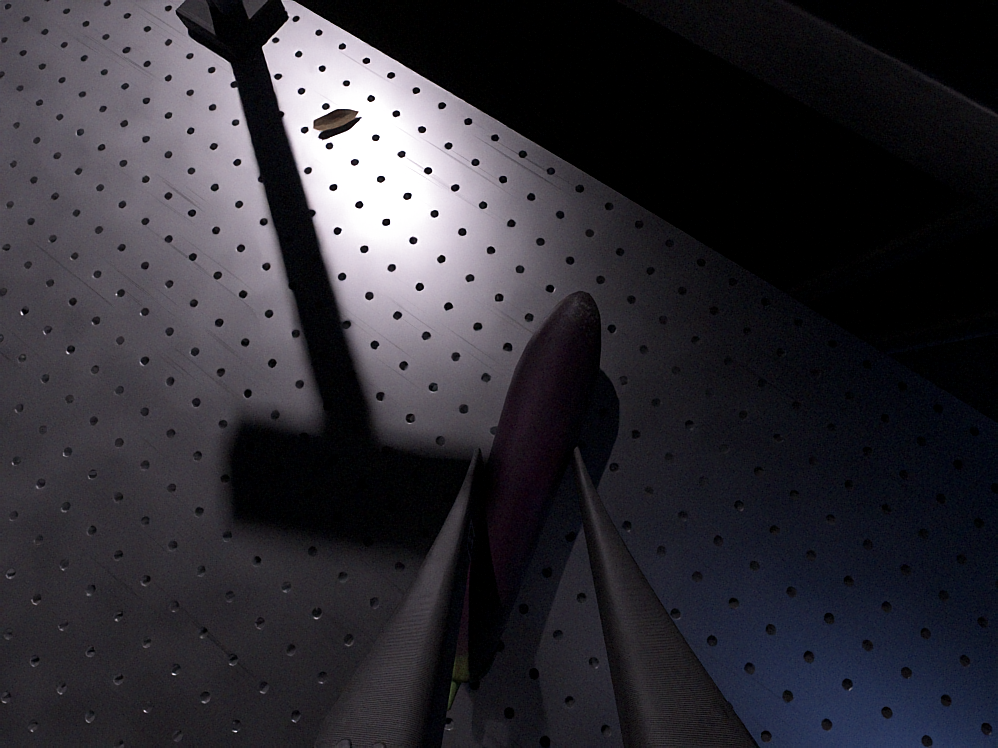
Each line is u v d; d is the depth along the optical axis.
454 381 0.222
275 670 0.198
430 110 0.255
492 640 0.165
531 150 0.247
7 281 0.241
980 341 0.319
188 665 0.200
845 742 0.186
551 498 0.179
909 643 0.193
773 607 0.197
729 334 0.223
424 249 0.237
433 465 0.214
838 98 0.206
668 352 0.222
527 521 0.171
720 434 0.213
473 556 0.171
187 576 0.208
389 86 0.259
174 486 0.221
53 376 0.229
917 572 0.198
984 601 0.195
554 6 0.881
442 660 0.103
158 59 0.268
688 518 0.206
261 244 0.241
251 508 0.213
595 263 0.233
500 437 0.184
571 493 0.210
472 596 0.165
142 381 0.227
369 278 0.235
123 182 0.251
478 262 0.235
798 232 0.886
